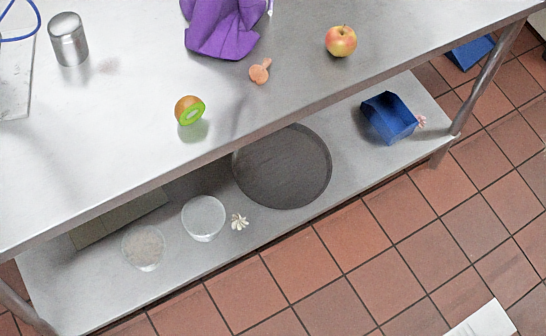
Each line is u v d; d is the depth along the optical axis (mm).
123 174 962
